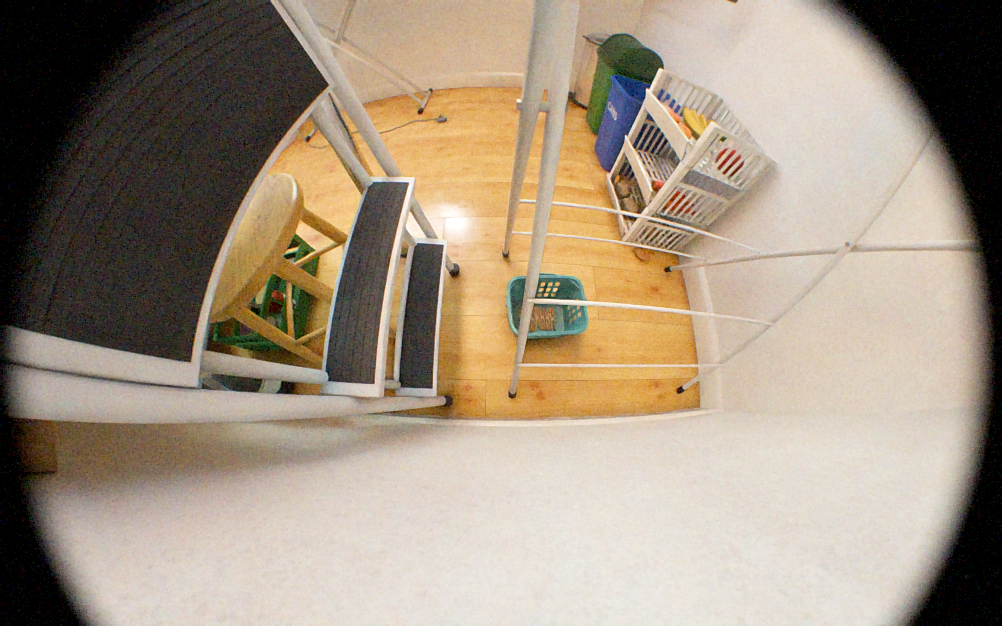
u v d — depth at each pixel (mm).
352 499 132
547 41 66
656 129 542
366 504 129
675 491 138
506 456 281
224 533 55
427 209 765
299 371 216
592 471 211
